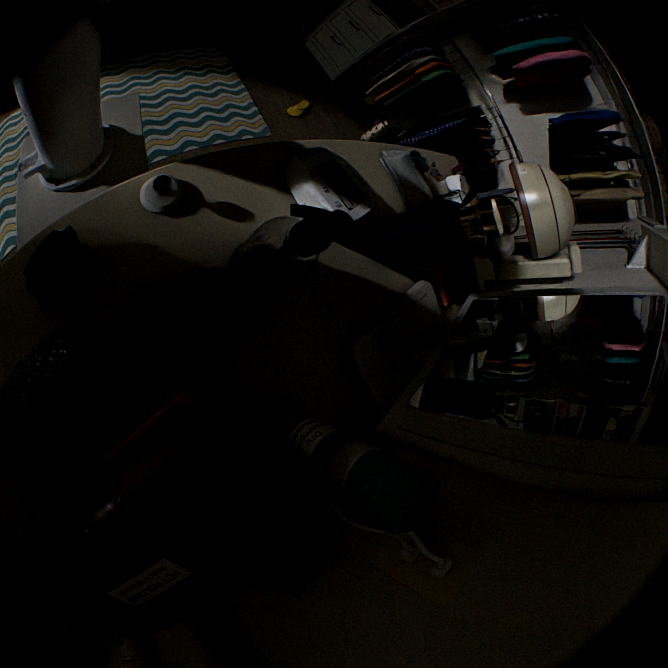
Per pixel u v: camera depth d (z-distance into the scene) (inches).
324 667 3.07
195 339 7.77
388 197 15.29
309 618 6.02
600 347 5.92
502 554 5.63
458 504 9.30
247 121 34.15
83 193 5.98
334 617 5.88
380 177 14.75
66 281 4.29
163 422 5.69
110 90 13.52
